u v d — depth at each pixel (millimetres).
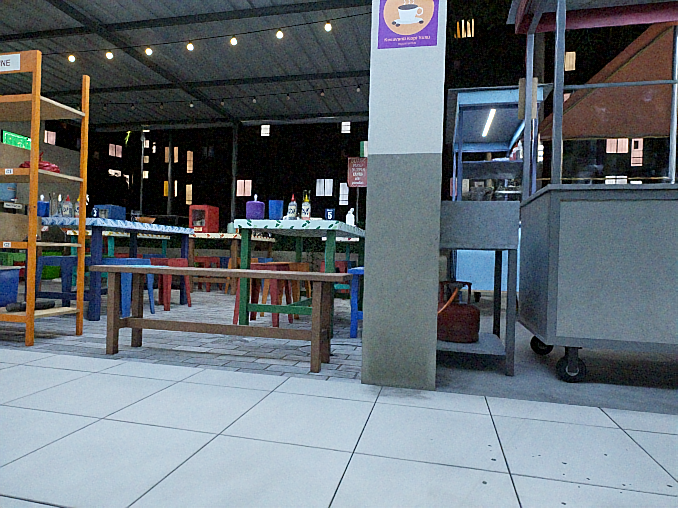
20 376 1710
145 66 5025
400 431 1284
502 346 2066
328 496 929
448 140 5215
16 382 1634
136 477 983
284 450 1138
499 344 2112
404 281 1706
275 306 2729
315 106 6276
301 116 6564
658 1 2323
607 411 1507
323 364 2040
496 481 1012
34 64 2214
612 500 946
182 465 1043
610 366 2157
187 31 4183
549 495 959
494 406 1524
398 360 1709
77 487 935
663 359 2350
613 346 1755
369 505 900
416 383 1694
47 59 4907
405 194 1706
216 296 4892
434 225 1681
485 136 4997
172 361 2016
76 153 7395
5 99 2252
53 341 2354
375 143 1734
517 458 1132
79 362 1941
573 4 2373
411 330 1699
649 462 1131
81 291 2530
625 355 2423
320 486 968
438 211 1677
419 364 1692
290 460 1084
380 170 1729
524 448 1193
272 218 2722
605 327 1769
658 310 1726
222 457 1089
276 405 1470
